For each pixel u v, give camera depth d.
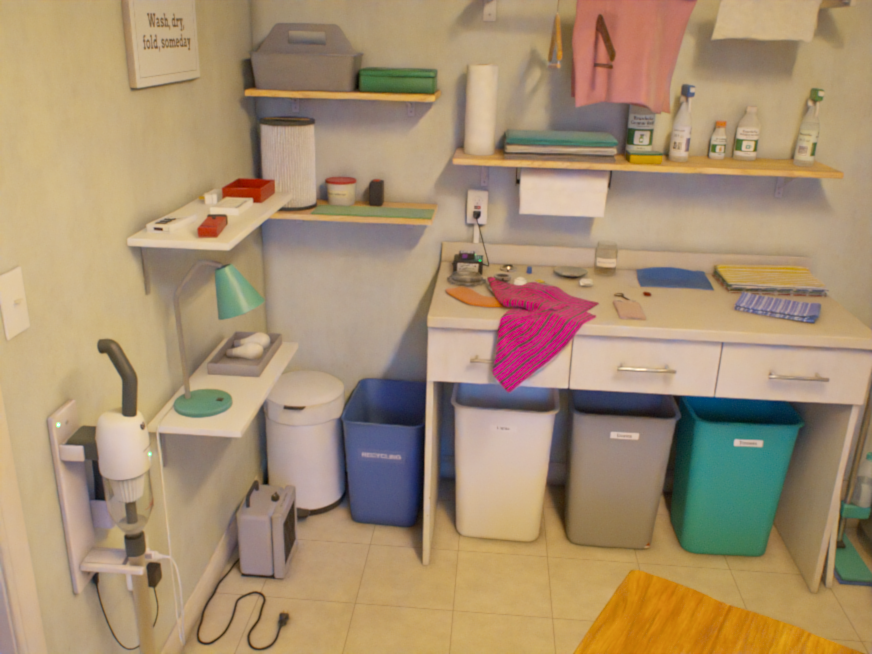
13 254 1.419
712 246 2.832
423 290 2.976
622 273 2.806
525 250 2.856
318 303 3.028
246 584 2.588
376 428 2.750
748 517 2.723
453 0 2.628
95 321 1.728
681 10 2.352
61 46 1.540
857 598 2.593
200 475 2.427
